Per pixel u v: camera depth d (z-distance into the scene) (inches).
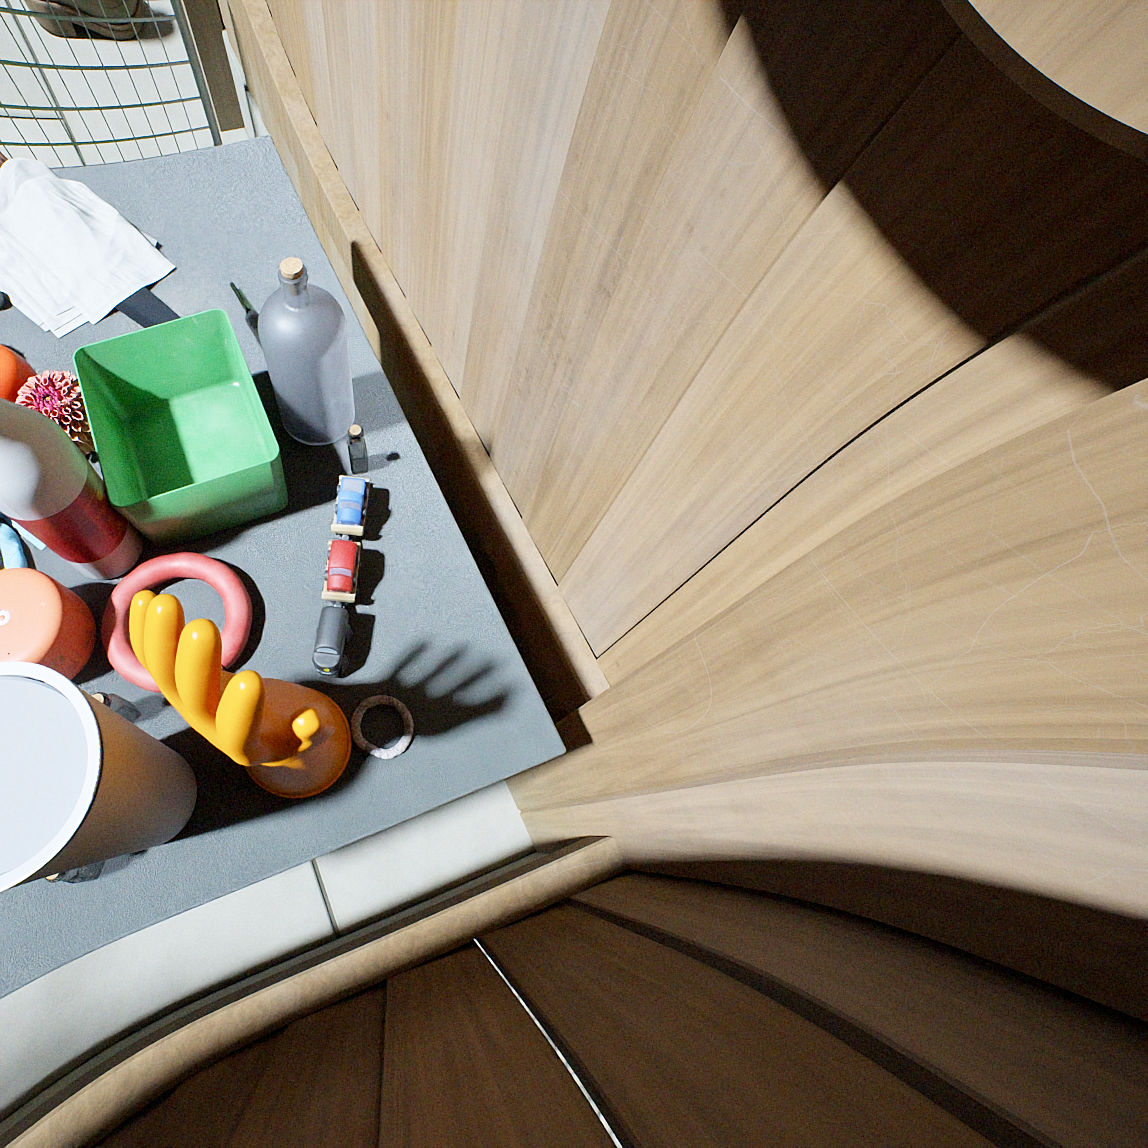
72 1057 40.00
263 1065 21.89
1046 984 12.16
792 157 13.53
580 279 20.90
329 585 22.57
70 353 28.12
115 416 25.81
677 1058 11.31
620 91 16.98
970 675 9.87
